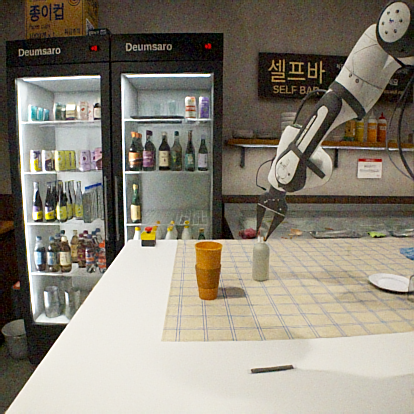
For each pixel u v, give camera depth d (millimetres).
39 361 2015
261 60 2331
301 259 1344
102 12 2315
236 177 2482
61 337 754
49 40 1732
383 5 2286
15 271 2435
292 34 2329
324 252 1437
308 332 782
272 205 1029
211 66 1750
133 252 1442
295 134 883
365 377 606
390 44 556
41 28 1846
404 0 523
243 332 789
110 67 1783
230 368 653
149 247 1522
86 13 1881
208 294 963
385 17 553
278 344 736
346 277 1136
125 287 1060
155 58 1746
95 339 752
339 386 586
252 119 2420
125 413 528
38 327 1975
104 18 2321
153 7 2309
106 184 1845
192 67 1752
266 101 2401
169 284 1090
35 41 1733
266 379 617
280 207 1020
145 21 2324
